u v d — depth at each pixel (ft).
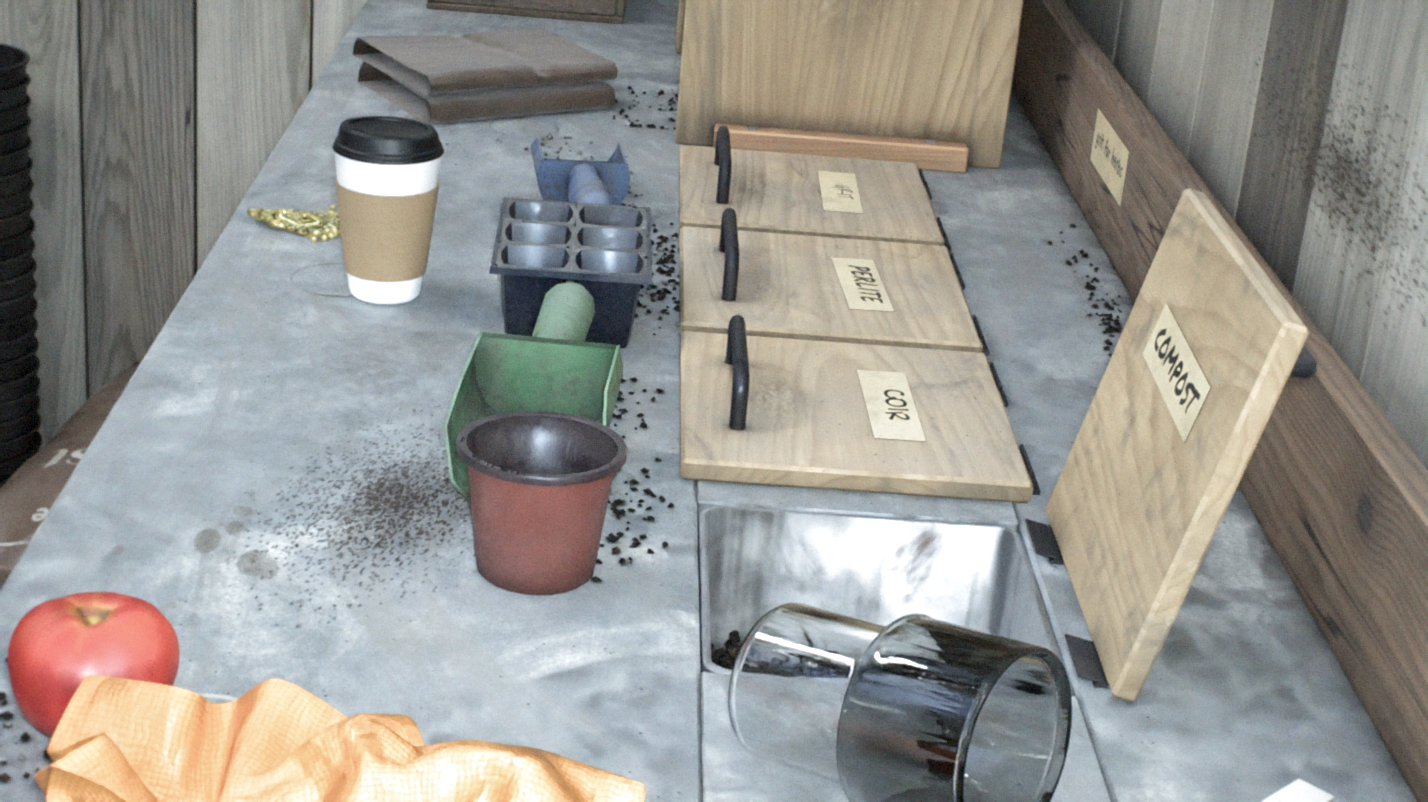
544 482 3.188
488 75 5.715
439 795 2.475
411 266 4.380
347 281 4.522
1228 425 3.010
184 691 2.650
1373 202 3.709
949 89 5.655
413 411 3.920
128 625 2.752
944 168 5.666
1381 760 3.060
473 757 2.499
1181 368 3.259
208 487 3.558
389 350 4.184
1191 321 3.282
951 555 3.700
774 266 4.709
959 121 5.687
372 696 2.992
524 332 4.264
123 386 8.395
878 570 3.708
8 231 8.366
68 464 7.780
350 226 4.339
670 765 2.893
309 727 2.670
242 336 4.187
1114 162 5.133
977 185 5.581
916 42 5.607
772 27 5.586
